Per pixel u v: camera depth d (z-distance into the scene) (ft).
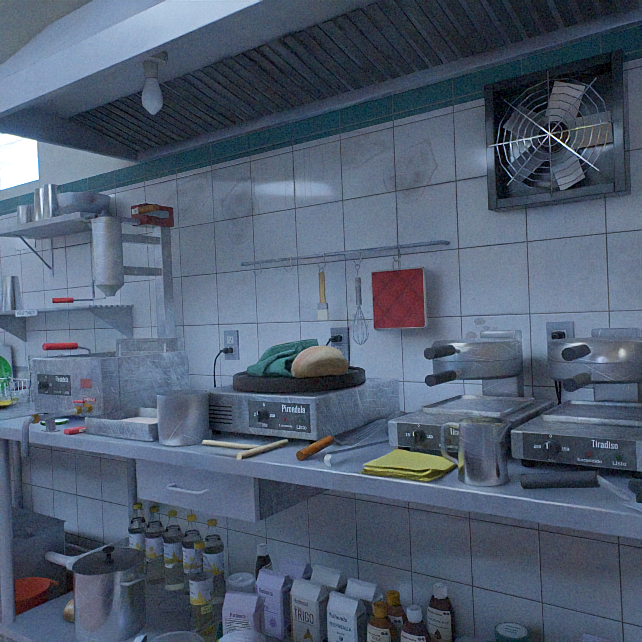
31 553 8.516
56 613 7.152
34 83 6.074
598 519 3.215
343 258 6.791
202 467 4.912
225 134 7.613
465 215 5.962
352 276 6.731
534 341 5.623
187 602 7.168
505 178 5.701
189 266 8.211
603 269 5.271
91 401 6.597
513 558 5.807
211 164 7.911
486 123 5.564
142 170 8.693
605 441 3.751
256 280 7.537
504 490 3.585
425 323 5.985
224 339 7.832
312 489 5.298
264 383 5.282
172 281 8.036
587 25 5.192
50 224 8.719
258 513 4.730
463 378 4.710
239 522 7.836
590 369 4.172
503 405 5.052
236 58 6.117
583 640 5.013
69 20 6.965
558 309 5.493
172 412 5.199
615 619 5.318
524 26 5.223
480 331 5.914
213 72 6.328
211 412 5.561
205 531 8.200
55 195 9.113
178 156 8.259
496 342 4.676
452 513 6.146
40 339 10.336
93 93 6.901
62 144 7.668
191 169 8.125
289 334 7.267
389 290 6.200
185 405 5.204
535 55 5.539
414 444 4.496
